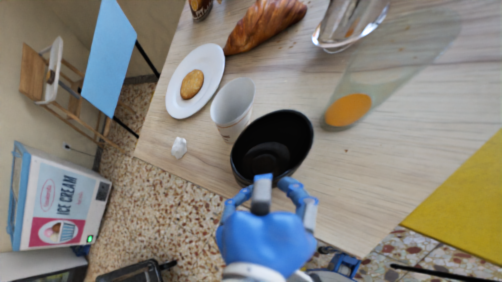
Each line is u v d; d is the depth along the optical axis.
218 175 0.332
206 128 0.351
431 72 0.176
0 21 1.049
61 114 1.535
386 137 0.195
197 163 0.365
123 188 1.740
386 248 0.612
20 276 1.556
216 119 0.275
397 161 0.190
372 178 0.202
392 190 0.192
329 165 0.227
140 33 1.023
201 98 0.349
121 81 0.651
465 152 0.163
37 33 1.188
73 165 1.610
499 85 0.153
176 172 0.403
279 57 0.267
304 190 0.164
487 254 0.282
